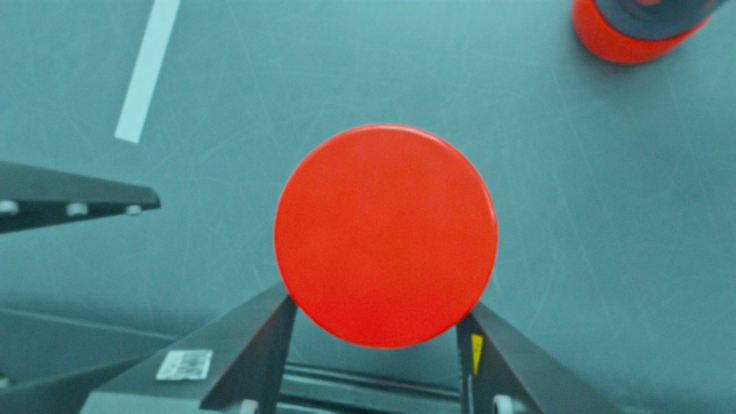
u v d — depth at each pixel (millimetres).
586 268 299
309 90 329
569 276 301
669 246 293
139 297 341
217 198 335
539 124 307
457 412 278
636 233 296
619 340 295
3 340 314
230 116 336
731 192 289
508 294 305
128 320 341
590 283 299
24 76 361
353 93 325
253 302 140
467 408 142
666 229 294
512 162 308
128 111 347
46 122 357
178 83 343
